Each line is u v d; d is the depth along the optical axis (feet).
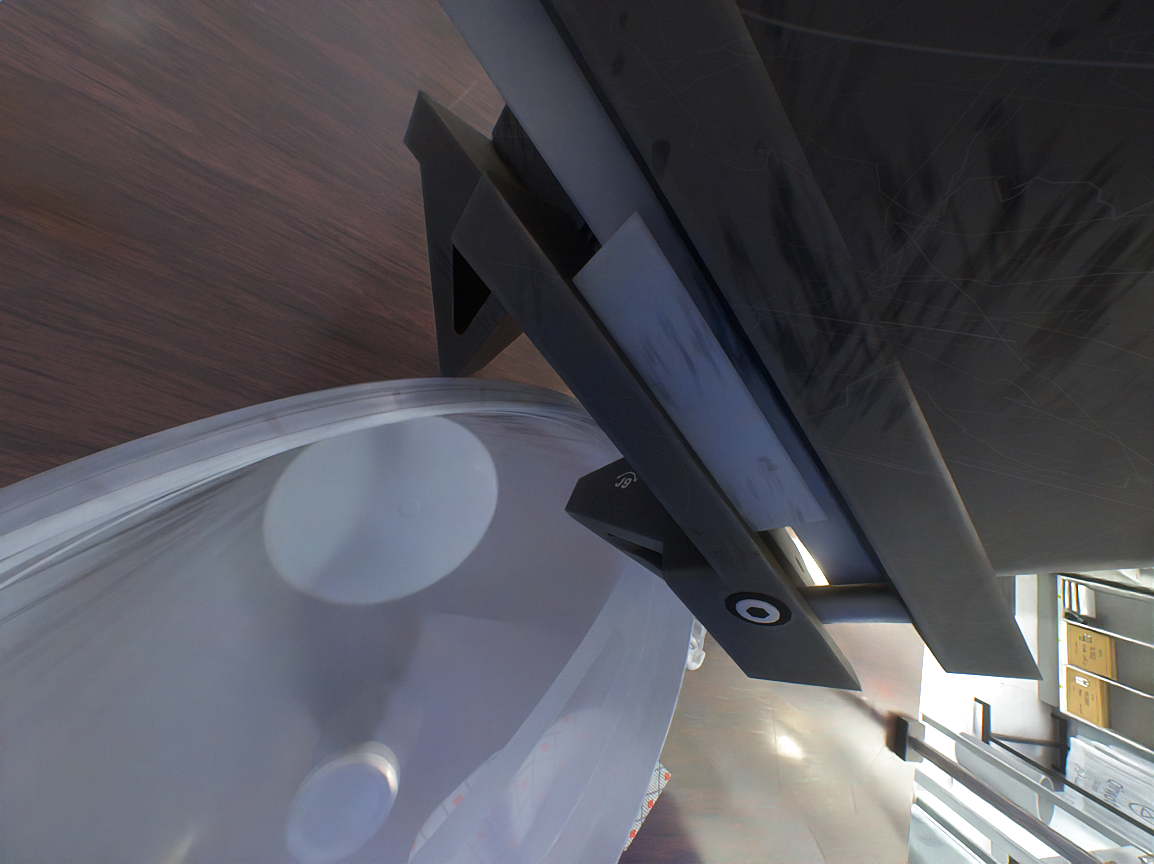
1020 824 1.147
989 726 6.246
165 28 0.742
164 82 0.732
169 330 0.694
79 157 0.669
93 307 0.655
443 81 0.976
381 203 0.877
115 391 0.654
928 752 1.401
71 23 0.684
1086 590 7.622
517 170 0.186
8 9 0.652
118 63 0.706
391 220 0.882
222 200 0.750
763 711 1.194
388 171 0.892
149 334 0.681
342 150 0.854
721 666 1.144
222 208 0.748
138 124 0.708
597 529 0.240
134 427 0.659
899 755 1.431
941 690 6.125
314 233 0.812
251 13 0.808
